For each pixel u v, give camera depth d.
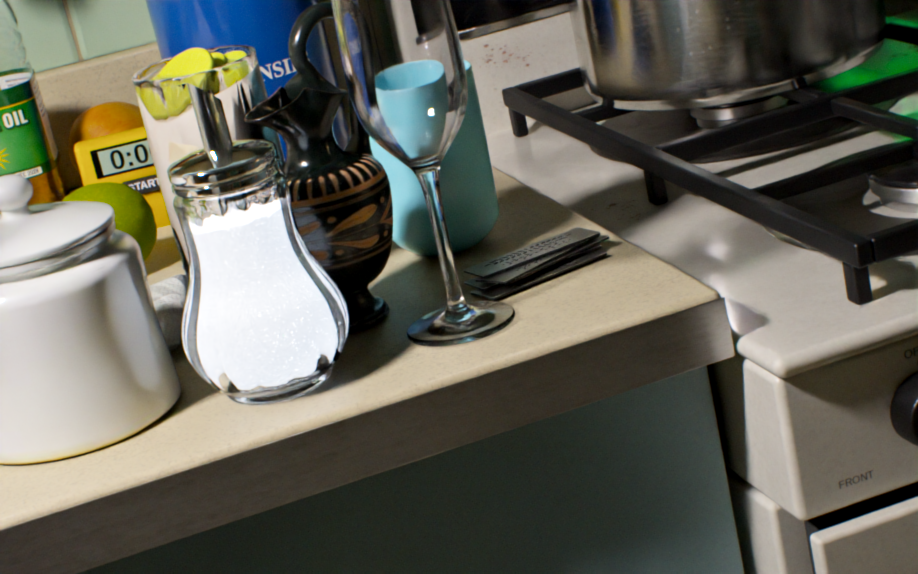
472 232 1.124
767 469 1.019
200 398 1.000
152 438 0.961
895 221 1.116
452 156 1.106
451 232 1.119
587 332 0.976
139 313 0.970
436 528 1.007
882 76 1.409
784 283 1.061
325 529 0.988
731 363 1.022
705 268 1.111
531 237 1.140
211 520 0.935
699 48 1.281
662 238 1.177
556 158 1.397
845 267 1.007
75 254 0.944
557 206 1.188
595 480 1.030
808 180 1.115
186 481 0.926
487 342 0.990
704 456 1.047
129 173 1.327
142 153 1.326
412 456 0.960
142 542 0.927
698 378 1.033
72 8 1.474
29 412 0.950
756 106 1.364
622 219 1.229
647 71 1.304
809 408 0.983
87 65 1.470
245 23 1.335
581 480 1.027
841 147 1.276
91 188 1.212
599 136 1.299
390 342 1.020
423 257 1.147
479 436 0.968
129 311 0.963
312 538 0.987
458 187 1.112
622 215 1.237
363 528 0.994
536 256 1.066
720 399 1.053
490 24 1.479
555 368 0.972
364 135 1.043
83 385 0.950
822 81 1.437
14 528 0.905
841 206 1.161
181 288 1.126
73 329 0.941
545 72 1.505
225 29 1.335
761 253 1.115
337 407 0.948
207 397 1.000
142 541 0.927
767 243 1.129
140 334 0.970
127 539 0.924
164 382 0.985
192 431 0.959
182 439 0.951
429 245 1.124
